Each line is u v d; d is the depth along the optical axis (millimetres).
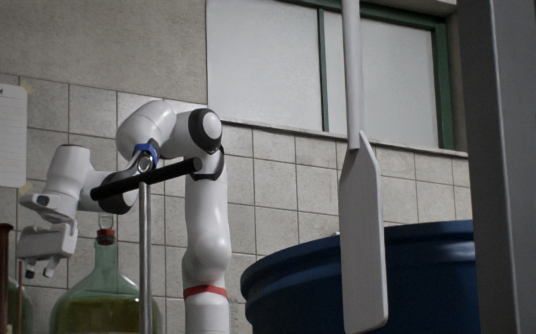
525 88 1509
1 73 4140
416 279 1923
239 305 4317
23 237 3431
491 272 1465
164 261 4234
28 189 4083
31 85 4176
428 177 4792
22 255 3408
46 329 4001
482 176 1496
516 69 1510
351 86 1633
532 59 1525
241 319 4307
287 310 2037
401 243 1936
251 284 2145
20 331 3331
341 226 1626
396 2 5019
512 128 1486
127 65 4353
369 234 1574
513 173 1470
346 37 1651
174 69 4429
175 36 4463
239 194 4419
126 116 4300
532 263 1451
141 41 4399
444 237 1921
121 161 4252
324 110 4818
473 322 1899
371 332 1932
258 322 2125
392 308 1925
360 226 1591
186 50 4468
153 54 4407
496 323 1449
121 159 4254
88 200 3442
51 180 3391
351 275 1596
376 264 1555
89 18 4332
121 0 4403
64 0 4307
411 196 4737
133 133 3594
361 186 1599
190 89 4438
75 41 4288
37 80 4189
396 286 1930
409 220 4707
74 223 3309
